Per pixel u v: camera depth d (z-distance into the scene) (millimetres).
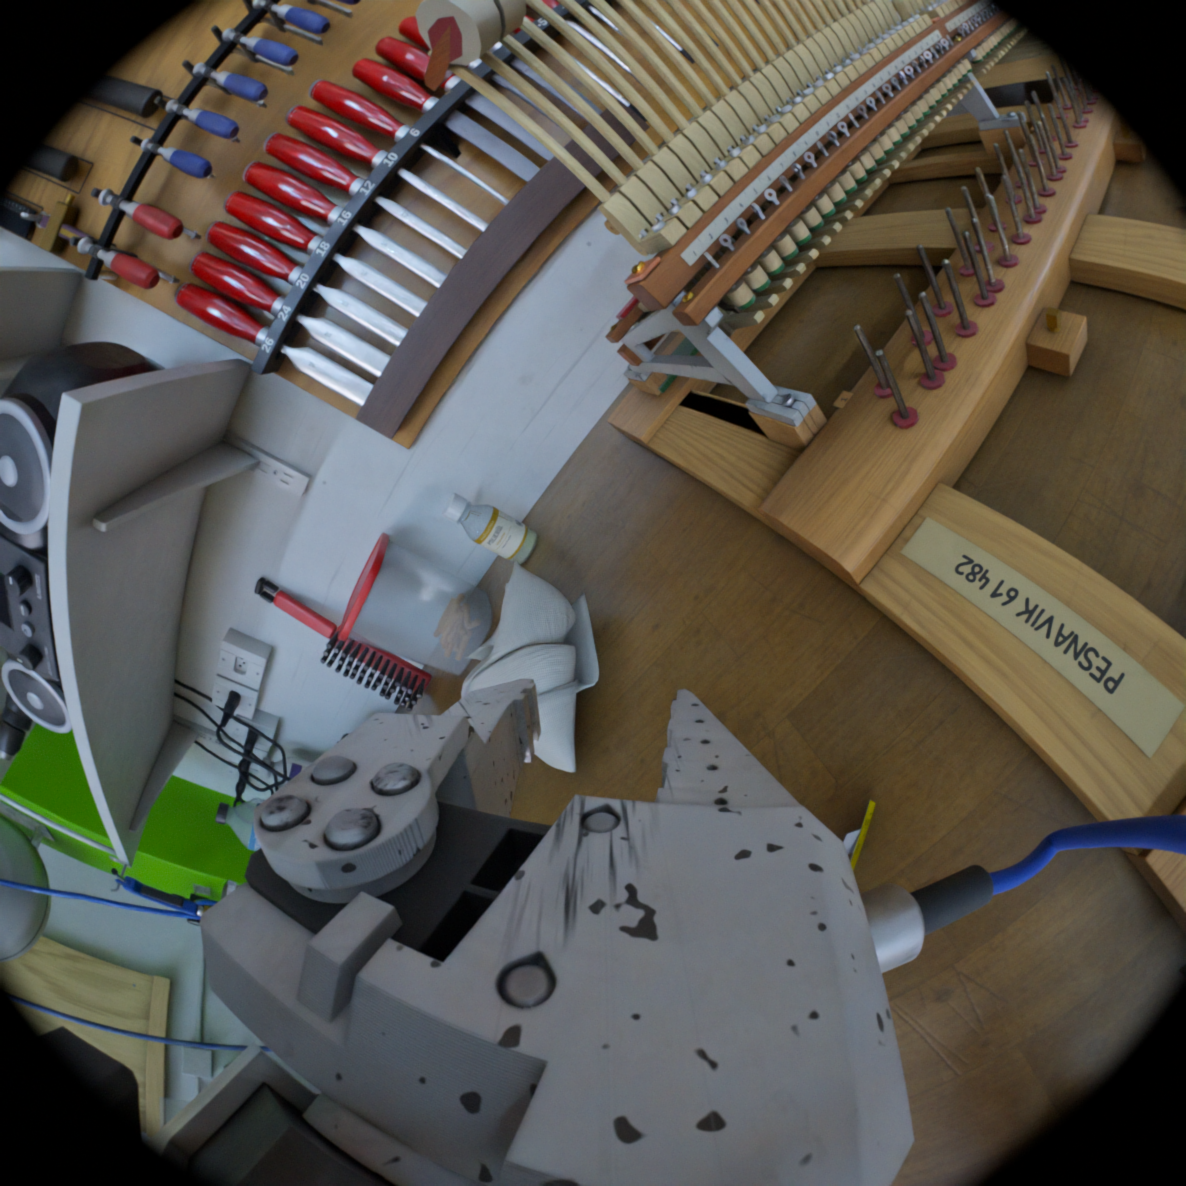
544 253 343
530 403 451
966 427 123
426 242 303
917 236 172
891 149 111
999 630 99
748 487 221
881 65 82
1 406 78
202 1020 403
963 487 138
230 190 193
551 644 259
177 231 161
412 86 180
